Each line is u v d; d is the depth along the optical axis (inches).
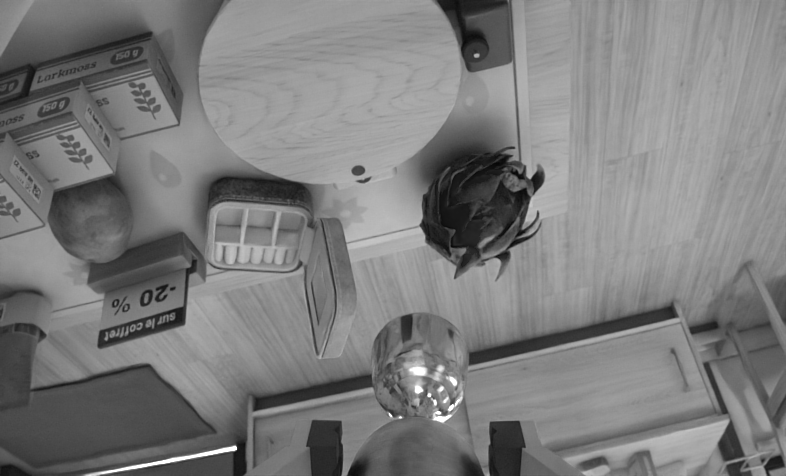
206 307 84.38
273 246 25.91
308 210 24.74
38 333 27.53
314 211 26.63
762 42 63.58
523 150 25.58
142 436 108.80
